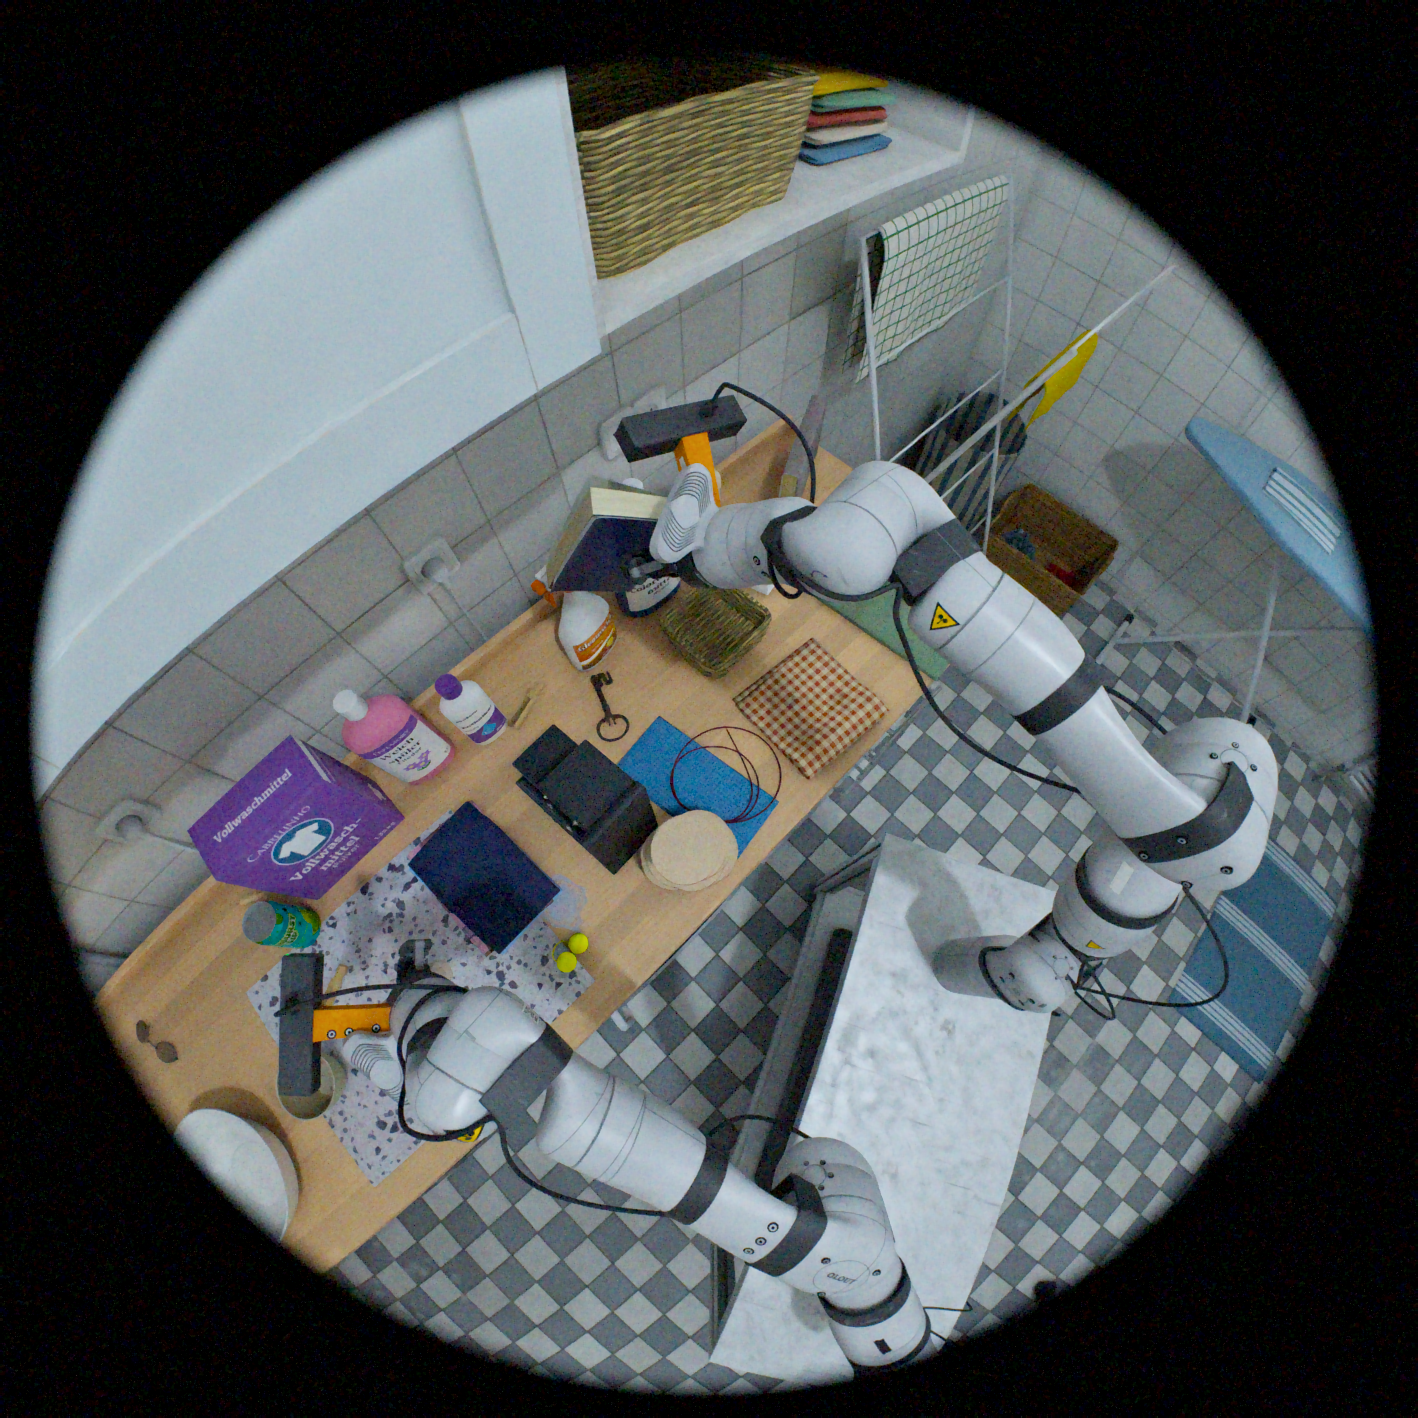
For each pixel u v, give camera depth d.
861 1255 0.381
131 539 0.312
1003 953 0.714
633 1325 1.342
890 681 1.050
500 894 0.907
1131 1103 1.520
